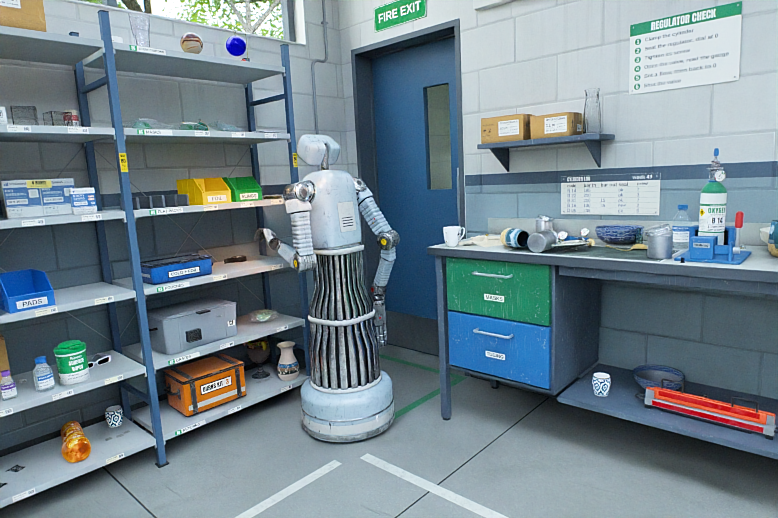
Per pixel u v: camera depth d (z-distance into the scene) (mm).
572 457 2206
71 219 1964
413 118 3331
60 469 2049
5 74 2118
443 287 2488
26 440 2264
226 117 2880
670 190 2245
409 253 3531
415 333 3604
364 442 2424
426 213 3377
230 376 2590
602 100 2381
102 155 2418
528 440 2365
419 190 3388
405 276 3589
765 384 2109
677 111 2177
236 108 2923
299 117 3255
